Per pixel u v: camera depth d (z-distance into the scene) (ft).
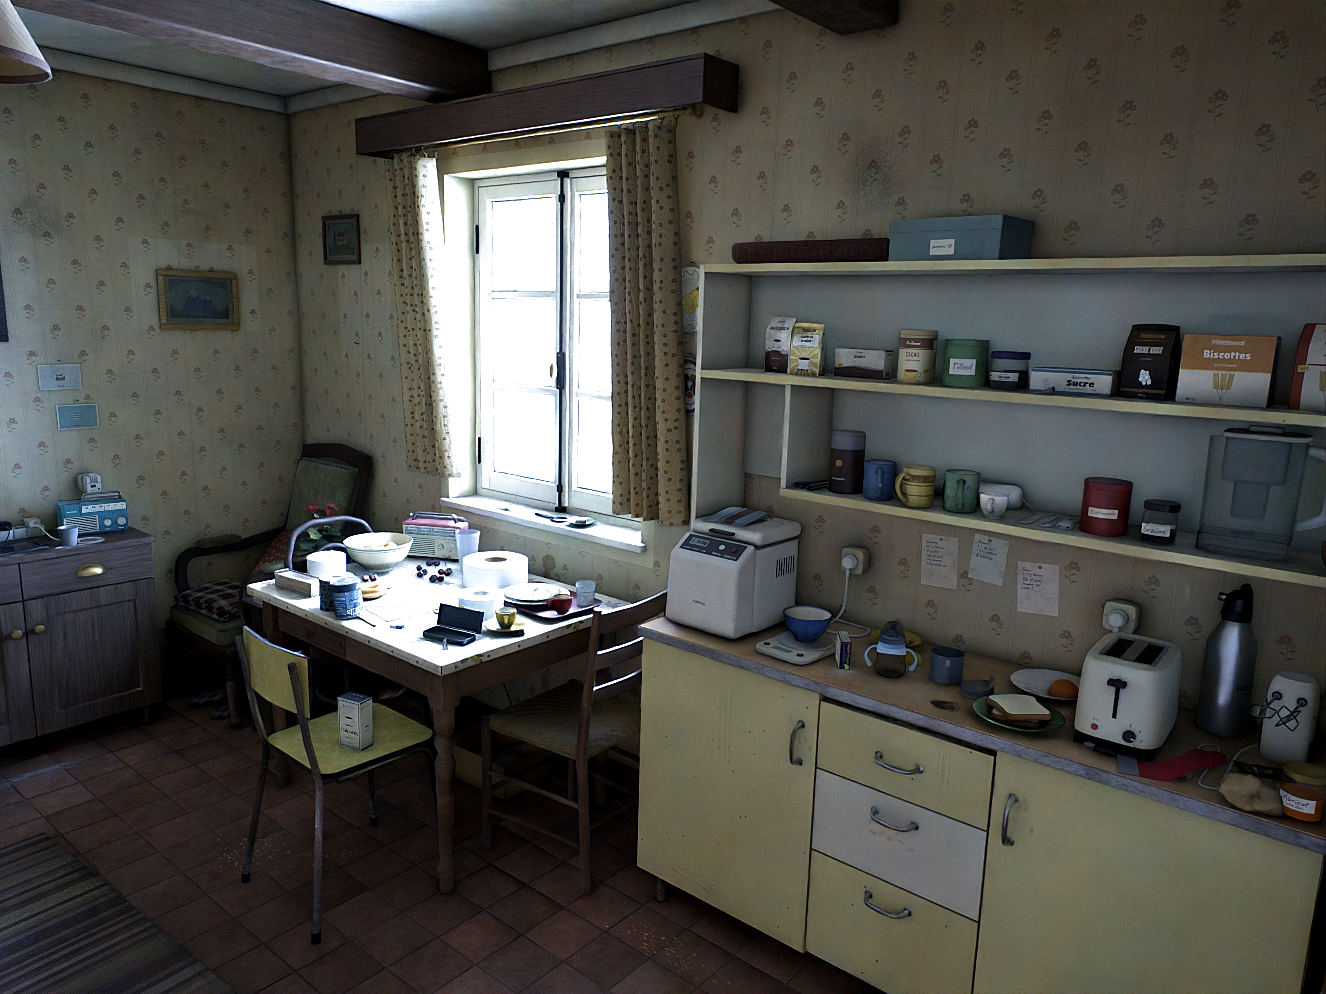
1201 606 6.985
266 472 14.551
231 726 12.625
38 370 12.016
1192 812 5.832
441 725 8.840
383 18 9.958
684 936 8.681
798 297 8.795
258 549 14.632
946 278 7.863
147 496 13.261
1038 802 6.450
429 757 9.249
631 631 10.816
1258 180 6.432
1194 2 6.542
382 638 9.152
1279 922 5.607
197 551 13.687
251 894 9.135
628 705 10.072
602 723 9.634
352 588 9.634
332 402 14.282
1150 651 6.710
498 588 10.717
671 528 10.224
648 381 9.785
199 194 13.221
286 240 14.272
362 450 13.924
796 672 7.604
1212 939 5.855
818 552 9.057
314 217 13.945
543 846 10.063
